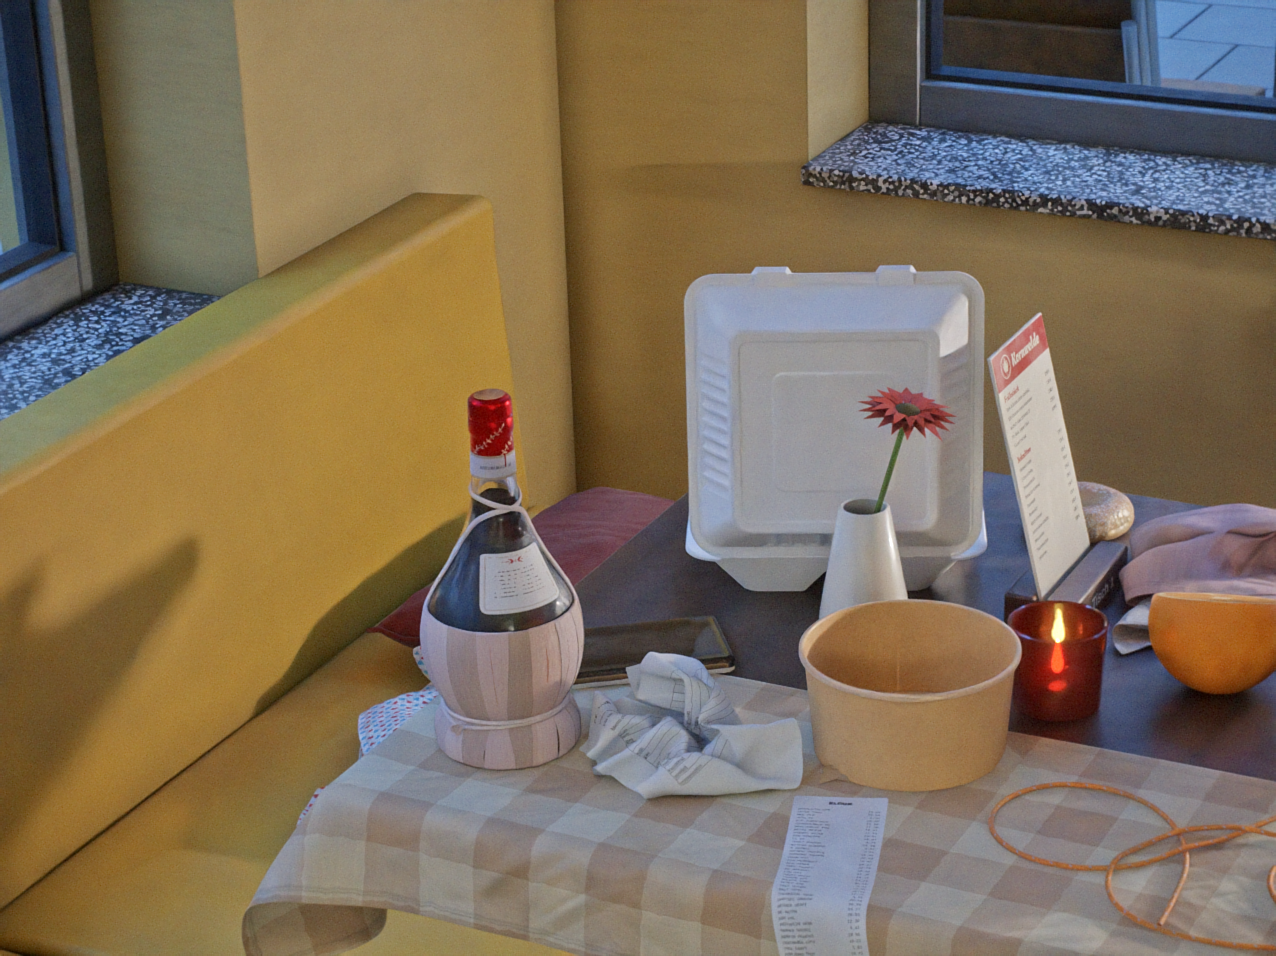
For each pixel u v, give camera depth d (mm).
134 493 2649
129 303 2955
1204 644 2139
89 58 2919
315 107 2982
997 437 3330
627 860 2002
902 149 3330
